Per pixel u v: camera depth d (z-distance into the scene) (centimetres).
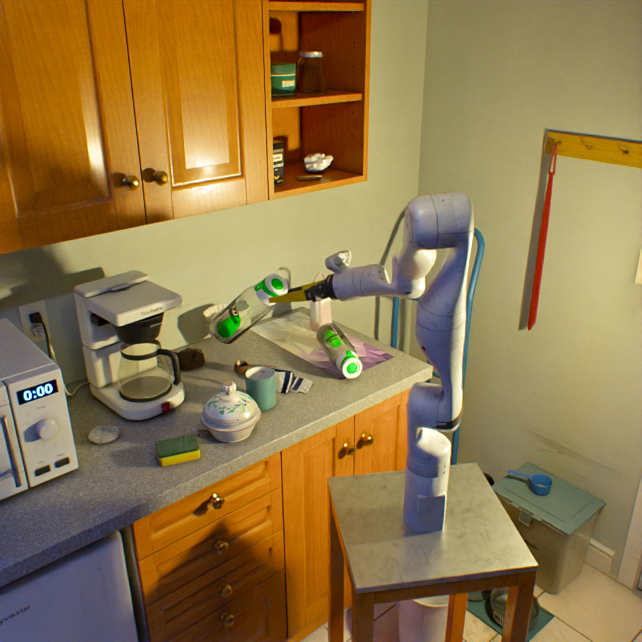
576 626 227.0
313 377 196.9
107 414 178.2
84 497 147.2
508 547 140.8
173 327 211.6
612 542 244.2
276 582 191.5
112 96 144.5
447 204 109.3
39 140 137.4
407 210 111.9
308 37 203.5
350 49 191.8
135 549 154.8
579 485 248.4
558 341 238.6
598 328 225.4
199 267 211.2
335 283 150.0
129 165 151.8
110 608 152.1
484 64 231.1
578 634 224.0
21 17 128.3
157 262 200.7
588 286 224.1
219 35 156.9
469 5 229.3
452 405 130.9
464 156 247.7
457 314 119.7
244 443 166.2
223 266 217.3
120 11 140.1
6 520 140.3
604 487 240.5
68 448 151.1
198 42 153.9
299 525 190.6
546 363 245.0
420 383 137.2
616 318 219.6
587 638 222.8
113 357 182.1
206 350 212.8
